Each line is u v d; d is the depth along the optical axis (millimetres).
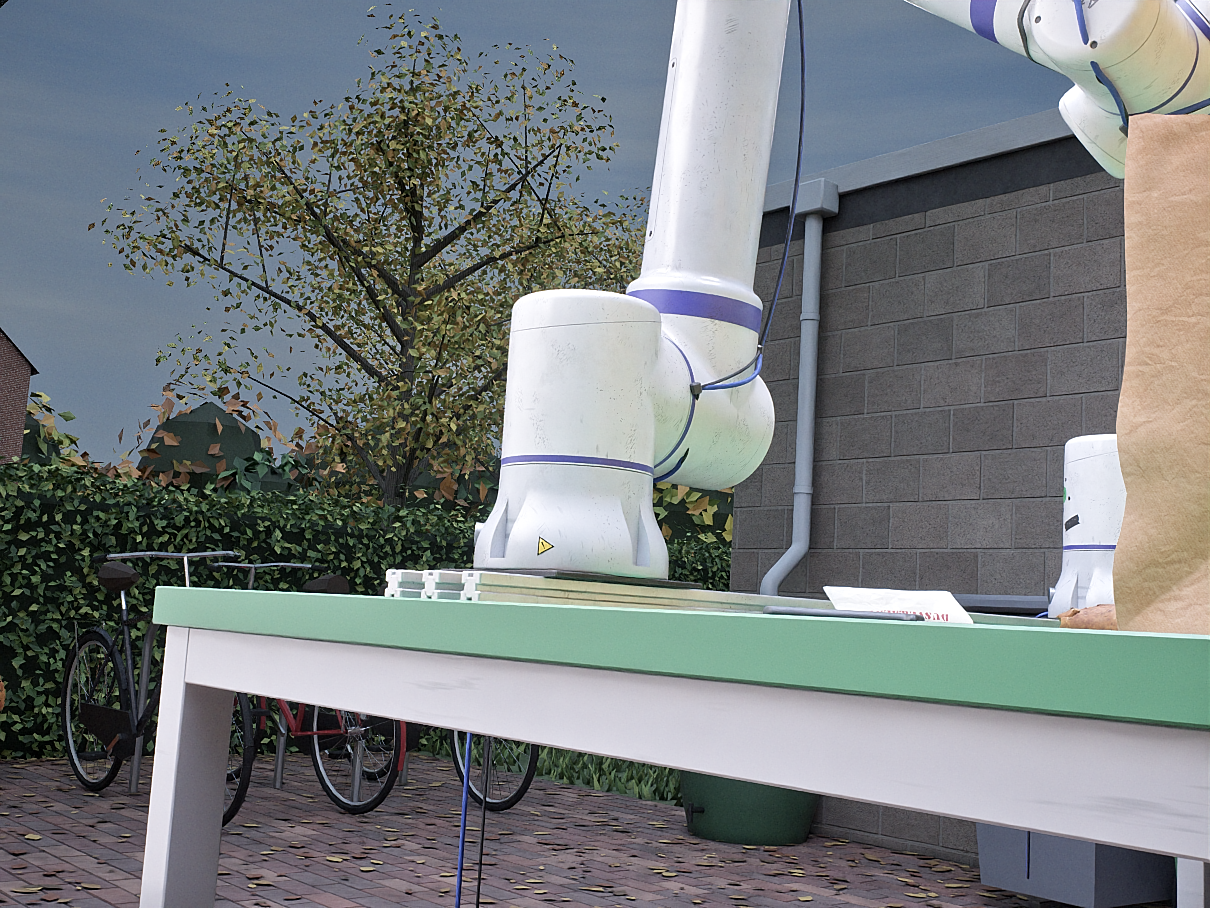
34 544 7094
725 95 1500
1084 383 5212
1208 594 859
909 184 5975
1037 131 5481
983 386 5557
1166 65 1132
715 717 670
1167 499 876
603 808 6333
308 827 5288
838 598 1402
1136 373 897
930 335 5787
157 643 7501
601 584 1302
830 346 6198
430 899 4106
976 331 5614
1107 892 4182
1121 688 501
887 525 5827
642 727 709
